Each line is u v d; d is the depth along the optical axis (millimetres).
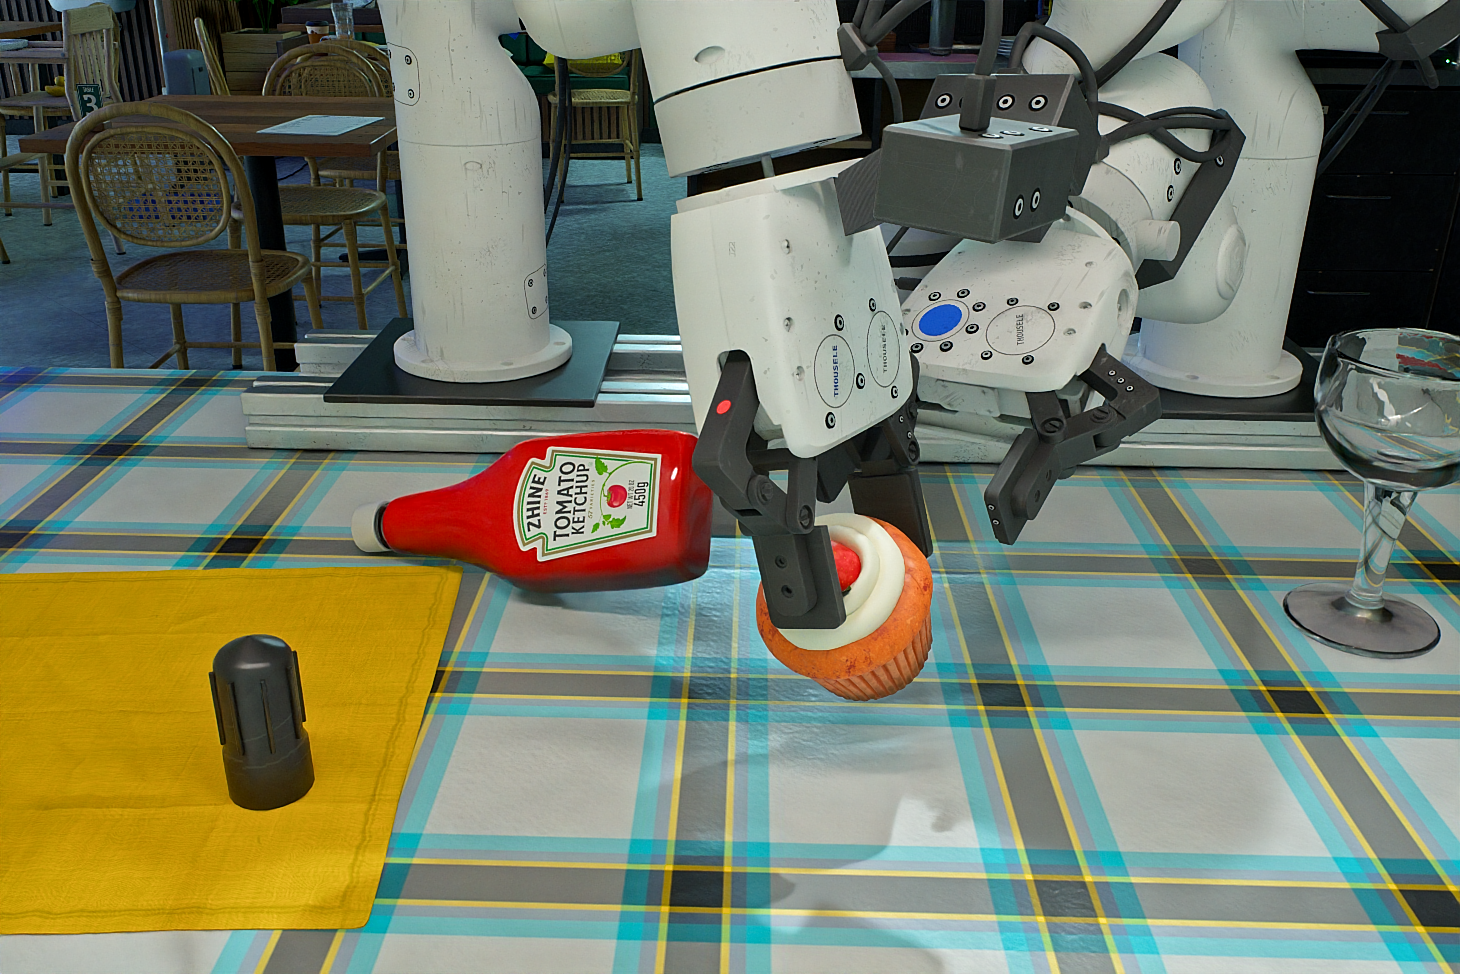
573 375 889
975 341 580
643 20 470
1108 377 560
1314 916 478
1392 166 3334
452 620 671
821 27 462
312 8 5980
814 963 454
